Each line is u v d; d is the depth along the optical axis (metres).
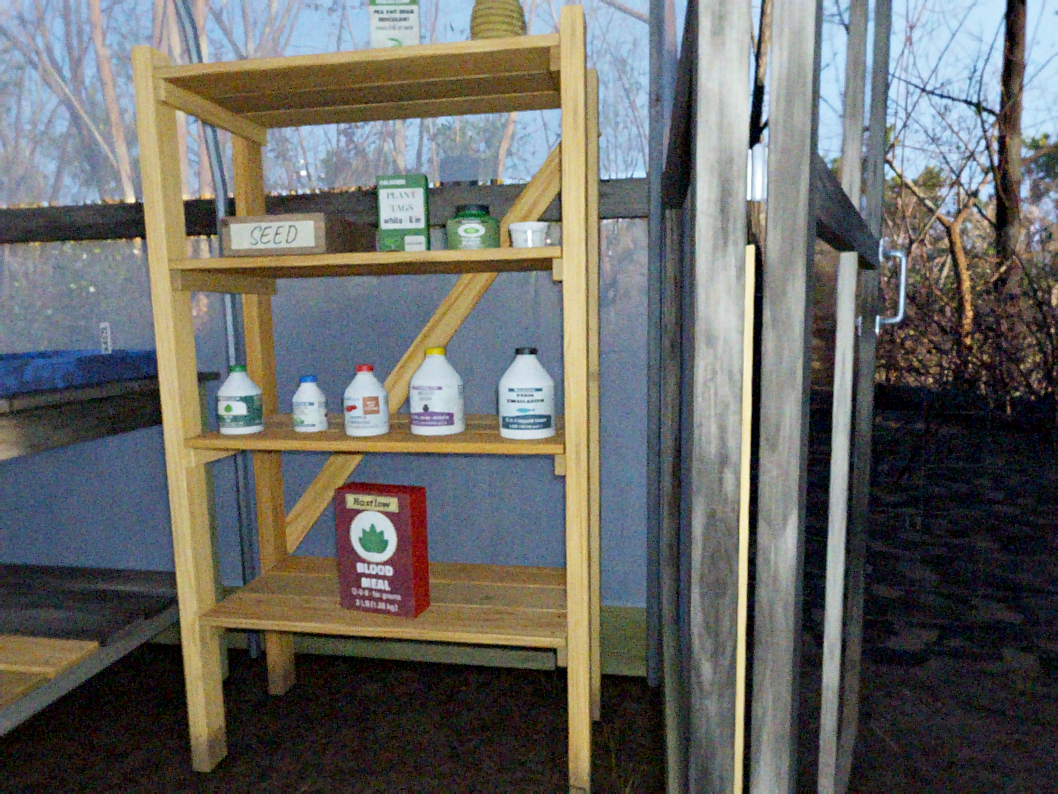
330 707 1.664
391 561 1.347
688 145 0.939
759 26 4.202
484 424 1.444
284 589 1.509
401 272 1.491
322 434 1.357
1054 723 1.546
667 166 1.328
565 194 1.152
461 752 1.481
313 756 1.479
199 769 1.424
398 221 1.403
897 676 1.752
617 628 1.758
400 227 1.404
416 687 1.745
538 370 1.265
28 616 1.488
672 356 1.560
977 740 1.491
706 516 0.563
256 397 1.383
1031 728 1.530
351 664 1.864
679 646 1.533
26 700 1.248
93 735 1.566
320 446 1.285
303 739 1.539
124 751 1.506
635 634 1.752
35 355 1.562
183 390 1.337
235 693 1.733
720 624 0.573
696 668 0.581
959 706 1.617
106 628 1.423
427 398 1.308
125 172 6.641
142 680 1.803
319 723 1.599
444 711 1.637
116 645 1.460
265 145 1.591
